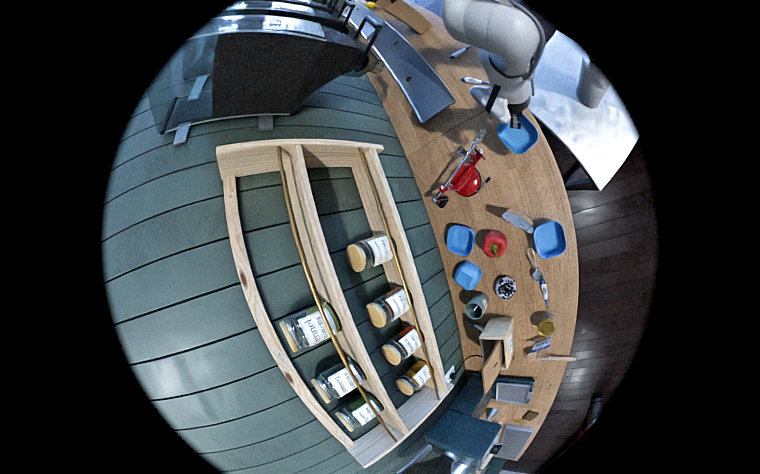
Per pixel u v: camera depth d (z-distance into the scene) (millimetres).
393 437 282
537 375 403
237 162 255
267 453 154
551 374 351
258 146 250
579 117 198
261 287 306
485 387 354
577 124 216
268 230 337
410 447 400
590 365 519
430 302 605
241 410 184
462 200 574
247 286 278
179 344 151
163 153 159
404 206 614
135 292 95
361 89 629
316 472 186
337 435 278
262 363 261
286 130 390
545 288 390
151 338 99
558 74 173
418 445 425
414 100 573
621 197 360
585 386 477
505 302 520
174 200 194
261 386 240
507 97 172
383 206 444
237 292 271
